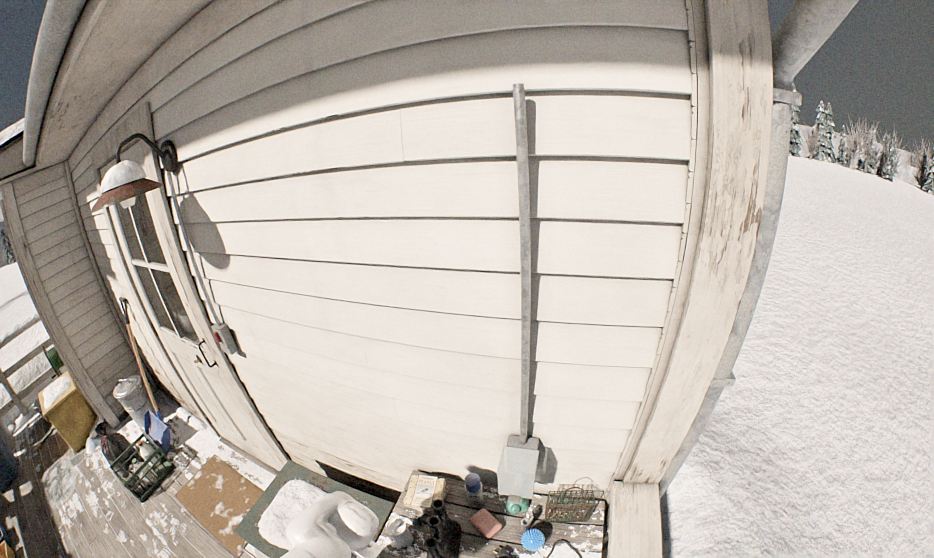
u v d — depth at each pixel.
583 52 0.432
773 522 0.707
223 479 1.500
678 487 1.014
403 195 0.613
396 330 0.757
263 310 0.901
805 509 0.725
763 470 0.991
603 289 0.579
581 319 0.609
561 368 0.677
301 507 0.956
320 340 0.869
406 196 0.611
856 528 0.482
